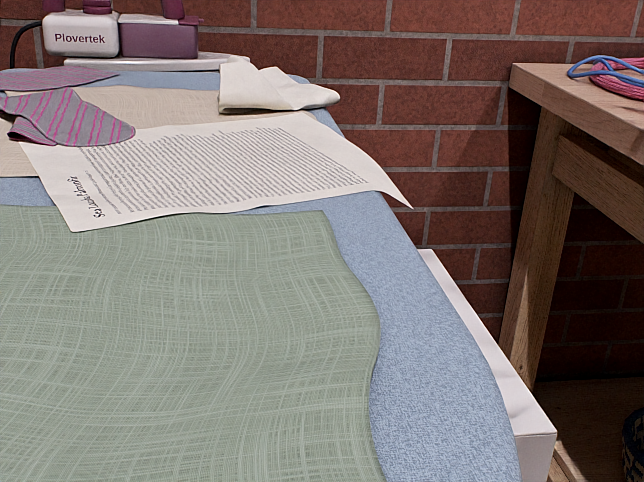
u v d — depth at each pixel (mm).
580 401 1423
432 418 317
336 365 339
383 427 310
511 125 1252
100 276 411
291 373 332
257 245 463
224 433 296
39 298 389
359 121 1204
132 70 942
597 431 1343
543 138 1225
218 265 435
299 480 273
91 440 290
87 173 566
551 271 1305
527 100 1237
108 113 713
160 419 302
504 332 1397
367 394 320
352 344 361
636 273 1428
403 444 301
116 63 933
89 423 299
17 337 354
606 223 1368
